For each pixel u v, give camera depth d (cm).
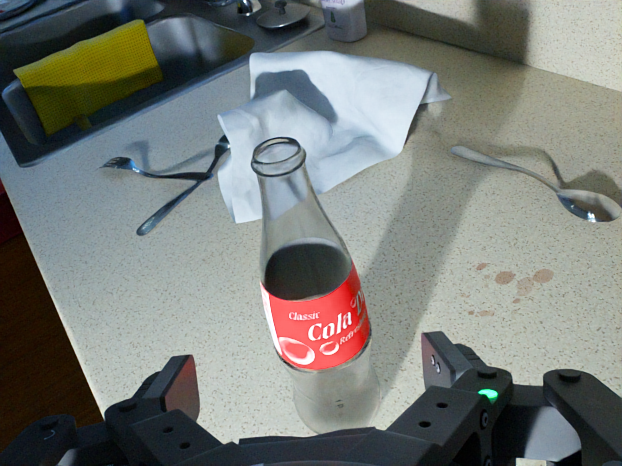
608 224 44.0
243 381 40.0
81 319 48.6
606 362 35.1
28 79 102.9
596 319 37.6
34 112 106.0
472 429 10.8
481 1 66.8
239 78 81.3
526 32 63.8
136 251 54.5
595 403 11.4
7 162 76.3
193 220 56.4
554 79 62.6
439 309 41.2
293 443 11.3
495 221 47.0
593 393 11.9
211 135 69.6
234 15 103.5
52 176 70.3
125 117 78.3
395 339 39.9
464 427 10.4
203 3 113.0
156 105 79.5
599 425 10.5
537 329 38.0
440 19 74.1
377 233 49.0
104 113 114.2
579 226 44.5
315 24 90.9
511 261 43.2
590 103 57.4
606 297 38.8
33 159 74.7
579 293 39.6
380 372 38.1
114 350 45.0
